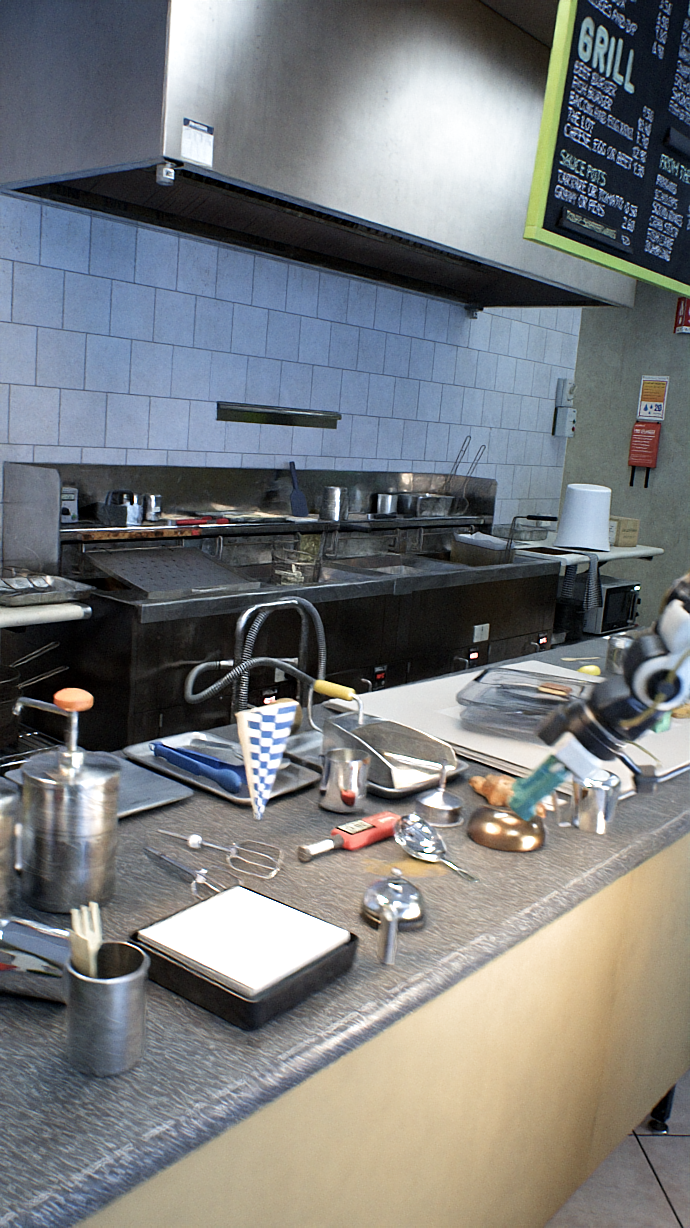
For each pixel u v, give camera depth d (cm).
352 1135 114.4
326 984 111.2
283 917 117.5
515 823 153.3
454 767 184.5
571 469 757.5
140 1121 87.8
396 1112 121.0
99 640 322.1
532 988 143.9
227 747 181.5
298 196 306.4
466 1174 139.2
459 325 537.2
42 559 339.3
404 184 342.3
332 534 444.6
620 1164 212.7
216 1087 93.3
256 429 438.9
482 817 155.6
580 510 549.5
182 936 111.2
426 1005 121.7
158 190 366.4
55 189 345.2
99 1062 92.9
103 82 280.1
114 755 180.9
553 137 246.0
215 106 276.7
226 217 397.4
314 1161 109.5
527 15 365.4
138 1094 91.4
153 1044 98.9
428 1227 133.5
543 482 633.9
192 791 162.2
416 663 429.6
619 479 733.6
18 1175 80.2
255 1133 100.4
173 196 372.9
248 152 288.5
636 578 732.0
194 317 402.1
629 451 722.0
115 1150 84.0
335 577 417.7
